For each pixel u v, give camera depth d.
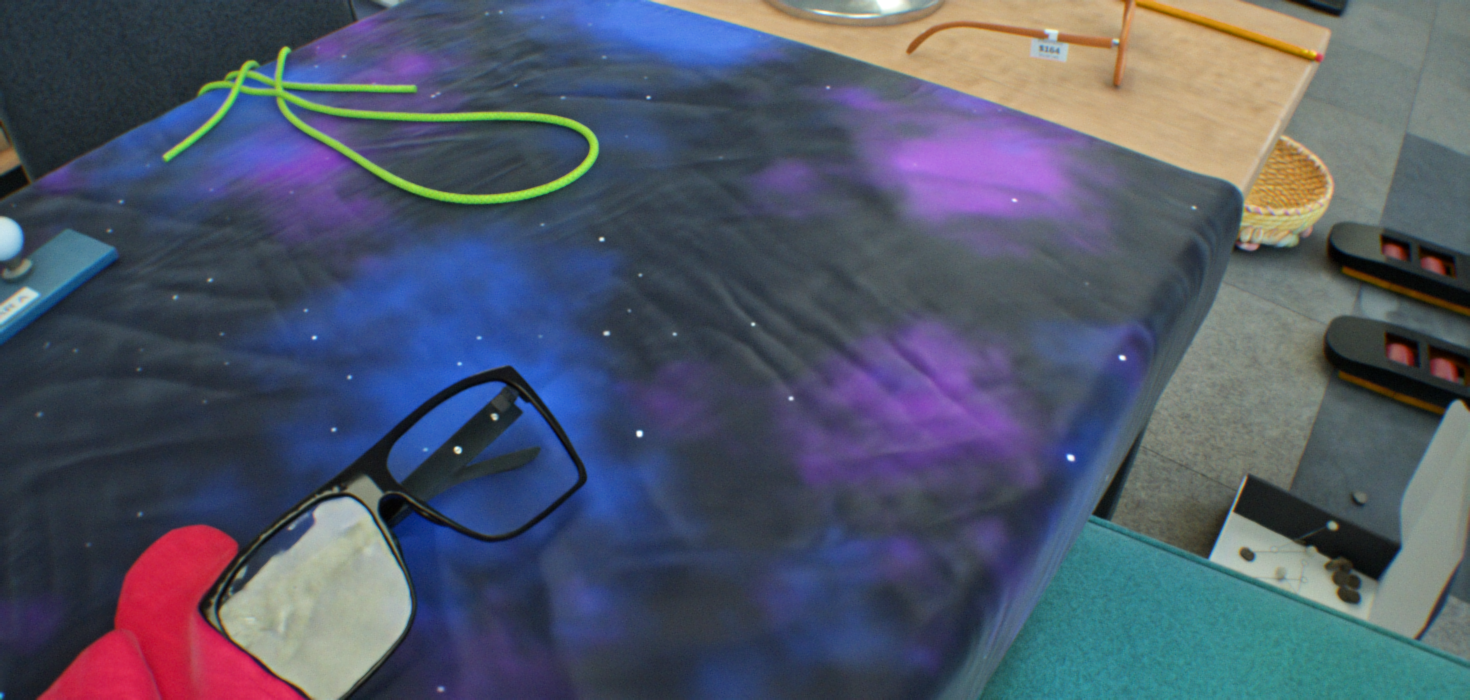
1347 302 1.656
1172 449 1.396
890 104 0.600
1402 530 1.158
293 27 1.037
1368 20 2.732
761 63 0.645
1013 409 0.400
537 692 0.308
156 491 0.369
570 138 0.572
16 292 0.460
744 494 0.369
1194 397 1.477
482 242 0.494
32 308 0.451
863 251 0.484
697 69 0.639
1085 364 0.417
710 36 0.680
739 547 0.351
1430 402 1.401
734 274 0.471
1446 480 1.028
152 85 0.936
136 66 0.914
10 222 0.456
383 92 0.629
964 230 0.497
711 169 0.543
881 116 0.588
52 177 0.564
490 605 0.333
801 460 0.382
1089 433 0.391
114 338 0.443
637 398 0.409
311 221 0.514
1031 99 0.610
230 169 0.562
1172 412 1.453
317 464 0.381
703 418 0.400
